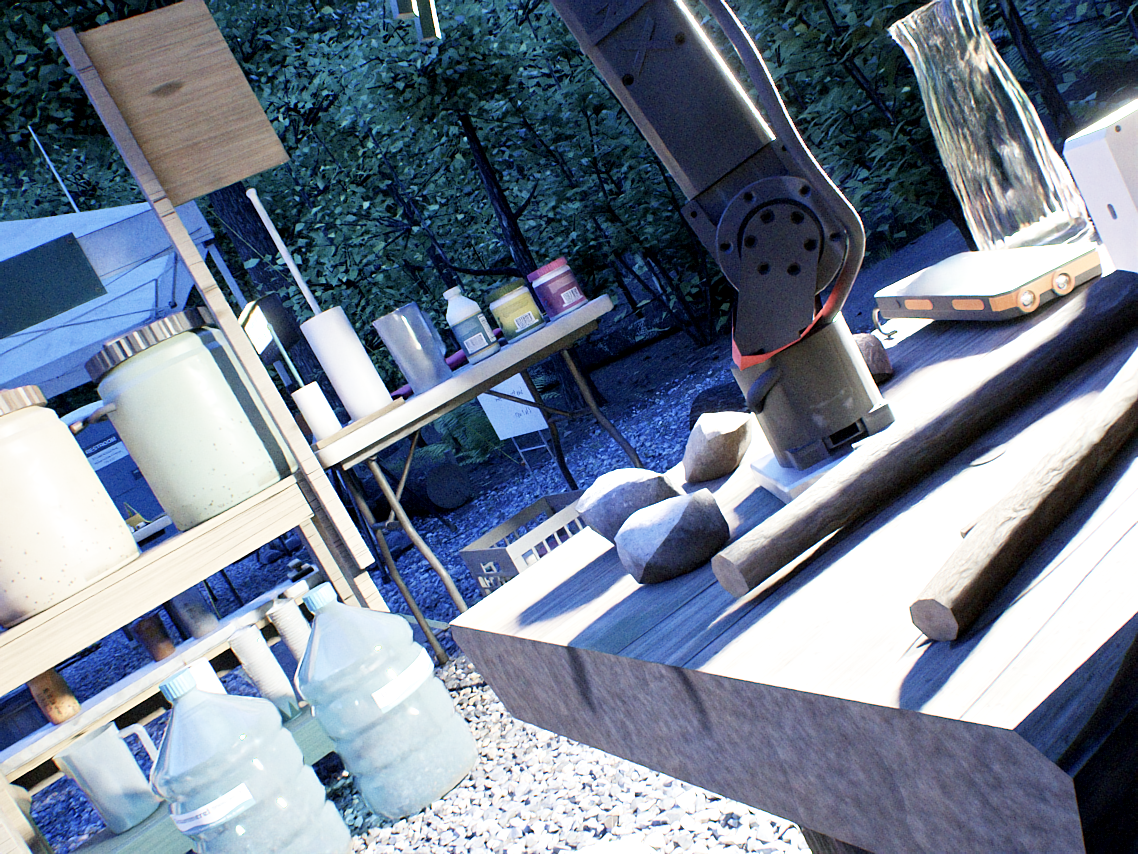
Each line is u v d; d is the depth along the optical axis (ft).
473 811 6.458
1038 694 0.831
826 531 1.357
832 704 1.006
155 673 8.198
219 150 7.779
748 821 4.874
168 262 20.531
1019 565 1.048
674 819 5.213
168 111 7.638
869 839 1.081
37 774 8.322
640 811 5.436
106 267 15.866
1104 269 2.051
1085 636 0.875
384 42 21.876
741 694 1.153
